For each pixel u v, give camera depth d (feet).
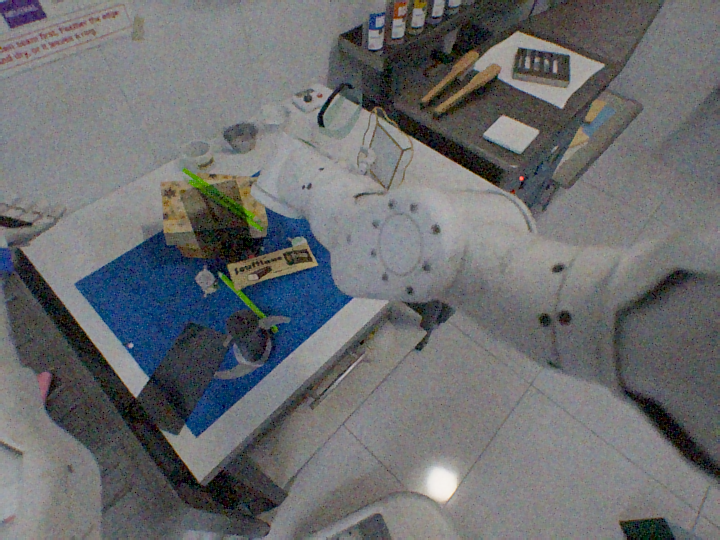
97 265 2.545
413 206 0.937
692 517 4.386
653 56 6.813
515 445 4.738
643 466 4.654
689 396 0.637
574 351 0.755
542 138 3.174
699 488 4.546
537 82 3.594
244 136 3.278
